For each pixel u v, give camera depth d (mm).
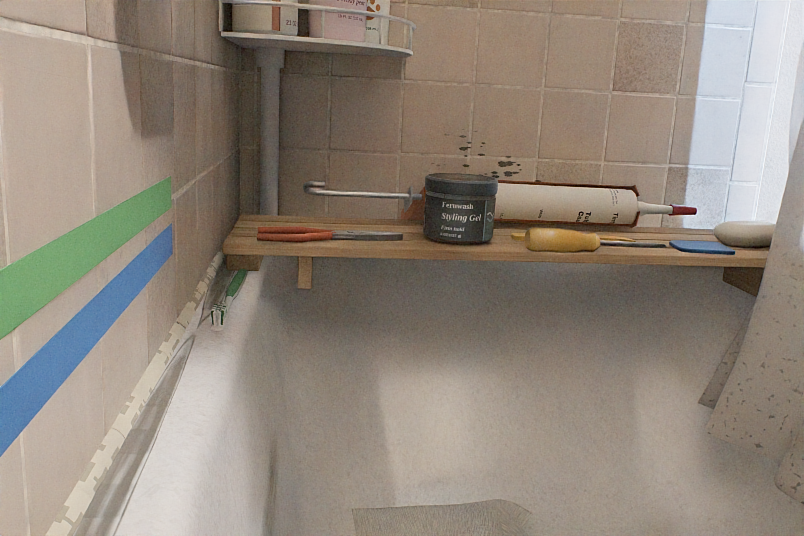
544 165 1105
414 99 1061
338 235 822
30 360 283
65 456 329
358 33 908
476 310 986
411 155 1080
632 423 940
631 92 1095
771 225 916
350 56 1036
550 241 816
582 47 1070
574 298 1012
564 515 862
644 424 939
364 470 866
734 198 1152
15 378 269
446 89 1063
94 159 362
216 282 733
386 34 992
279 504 640
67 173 323
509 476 890
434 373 939
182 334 576
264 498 568
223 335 581
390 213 1095
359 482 855
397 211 1097
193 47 639
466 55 1055
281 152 1057
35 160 286
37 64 286
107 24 378
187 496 360
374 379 924
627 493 894
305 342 898
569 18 1059
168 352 529
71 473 338
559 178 1113
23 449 283
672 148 1121
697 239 948
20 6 268
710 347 954
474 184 810
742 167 1142
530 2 1047
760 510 827
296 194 1073
